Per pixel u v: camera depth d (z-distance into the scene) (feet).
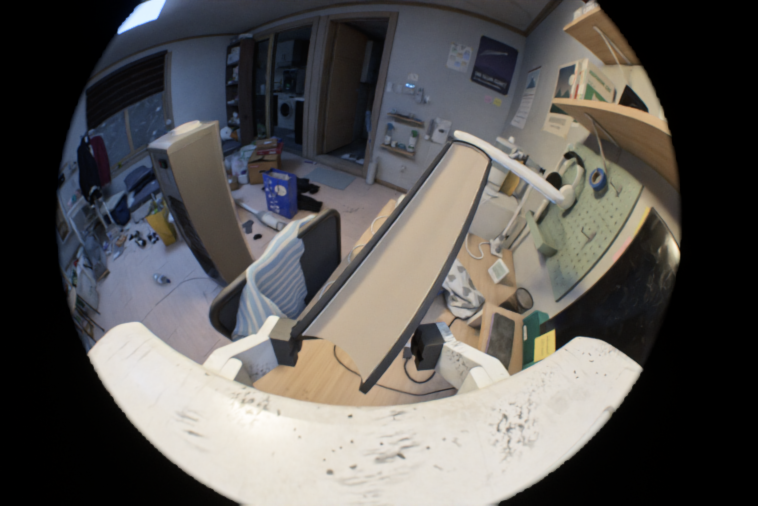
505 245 2.563
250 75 7.530
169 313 2.405
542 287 1.400
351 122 10.014
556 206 1.537
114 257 2.227
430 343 0.211
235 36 5.568
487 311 1.244
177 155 1.536
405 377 1.094
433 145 6.361
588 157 0.992
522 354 0.913
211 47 5.180
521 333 1.066
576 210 1.146
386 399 0.948
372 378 0.175
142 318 1.849
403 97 5.856
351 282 0.257
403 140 6.754
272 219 4.975
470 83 4.608
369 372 0.187
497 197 2.503
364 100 11.084
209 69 6.046
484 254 2.264
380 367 0.183
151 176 4.570
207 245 2.466
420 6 3.553
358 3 4.070
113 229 2.590
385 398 0.954
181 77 4.744
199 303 2.953
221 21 3.523
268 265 1.098
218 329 0.825
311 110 7.597
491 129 5.104
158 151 1.389
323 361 1.123
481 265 2.102
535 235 1.562
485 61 3.934
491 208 2.408
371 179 7.834
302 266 1.537
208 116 7.771
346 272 0.254
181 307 2.672
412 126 6.318
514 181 2.508
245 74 7.210
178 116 5.888
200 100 6.709
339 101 8.198
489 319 1.186
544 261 1.543
